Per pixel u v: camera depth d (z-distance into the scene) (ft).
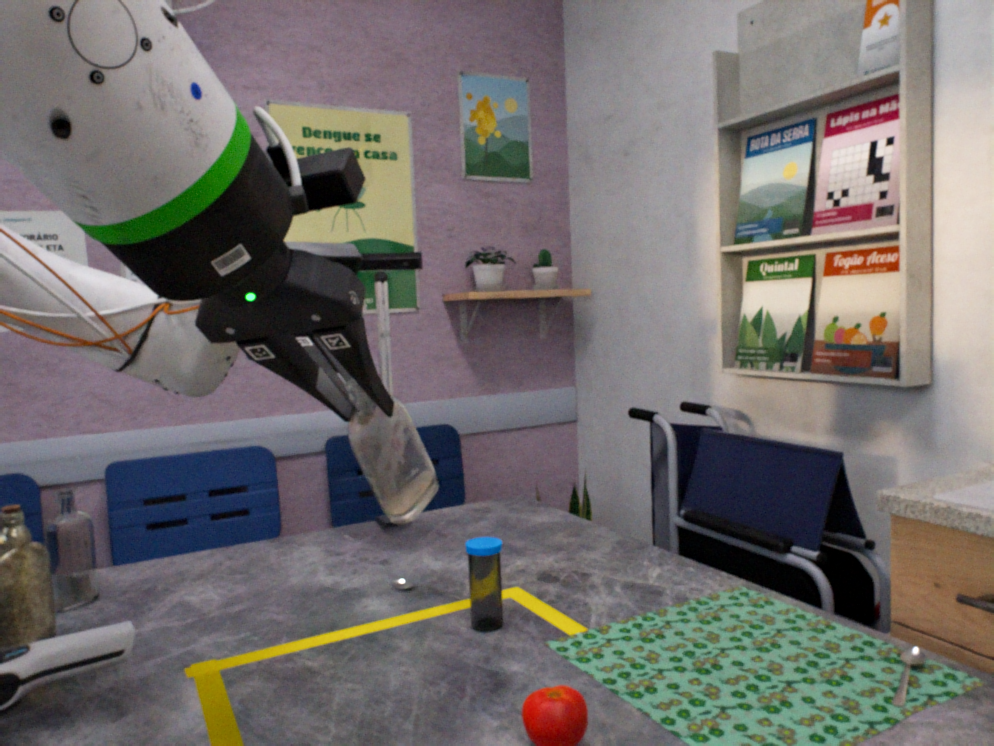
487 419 8.308
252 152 1.330
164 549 6.587
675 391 7.325
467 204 8.114
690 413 7.159
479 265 7.743
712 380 6.867
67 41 1.001
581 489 8.925
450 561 4.342
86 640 2.996
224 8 6.897
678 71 6.970
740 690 2.771
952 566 3.414
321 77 7.332
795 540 5.030
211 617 3.664
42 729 2.703
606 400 8.348
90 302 2.699
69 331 2.697
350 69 7.459
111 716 2.774
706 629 3.297
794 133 5.797
